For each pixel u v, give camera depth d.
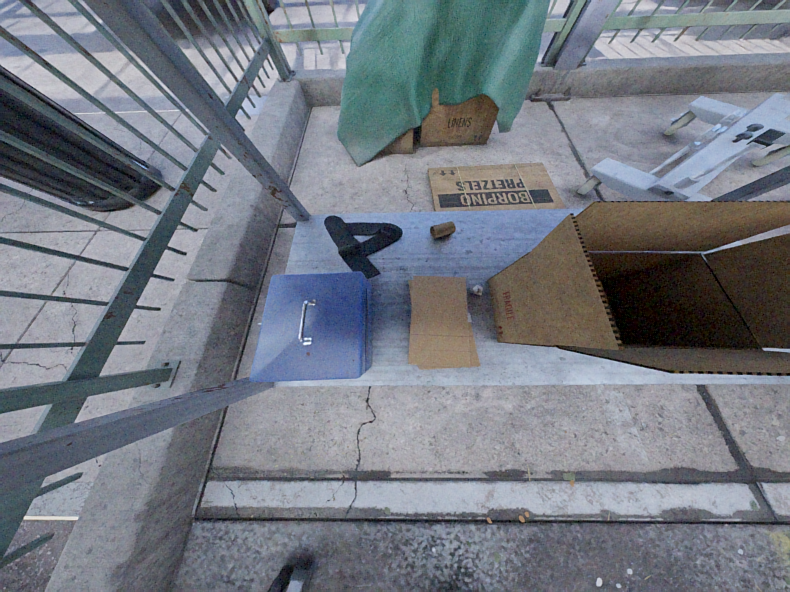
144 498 0.411
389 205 0.870
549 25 0.921
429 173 0.891
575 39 0.935
